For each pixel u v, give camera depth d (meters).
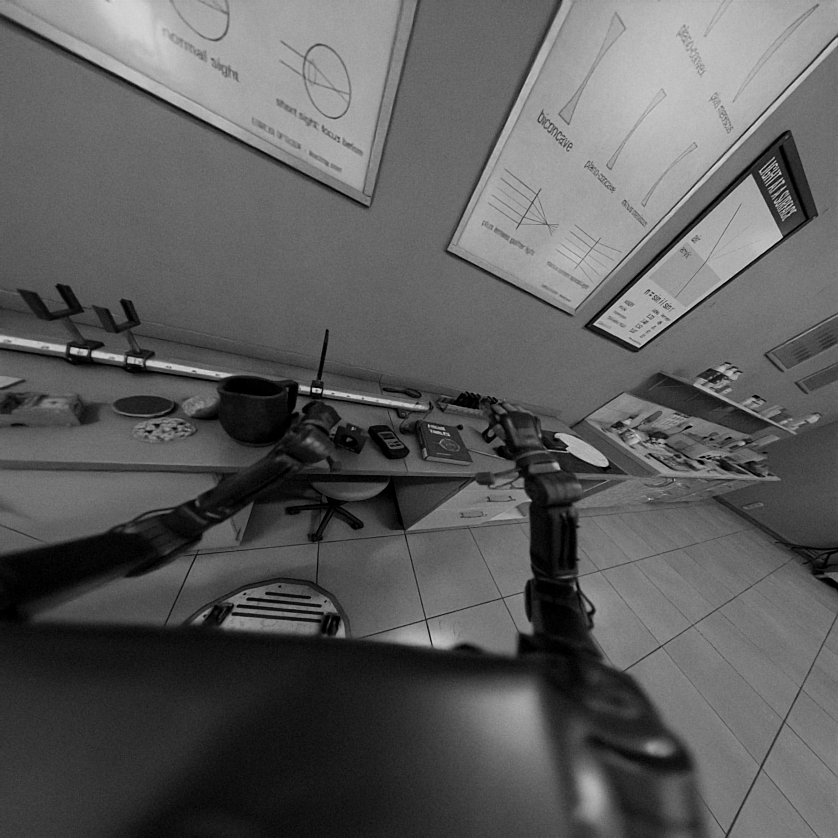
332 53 0.415
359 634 0.893
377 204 0.586
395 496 1.469
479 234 0.671
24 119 0.415
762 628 1.670
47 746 0.066
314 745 0.081
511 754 0.095
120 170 0.476
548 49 0.448
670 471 1.351
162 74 0.403
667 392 1.599
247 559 0.965
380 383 1.027
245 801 0.069
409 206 0.600
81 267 0.580
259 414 0.436
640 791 0.113
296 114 0.458
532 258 0.749
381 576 1.088
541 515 0.366
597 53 0.465
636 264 0.833
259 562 0.971
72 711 0.072
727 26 0.467
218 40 0.388
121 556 0.256
